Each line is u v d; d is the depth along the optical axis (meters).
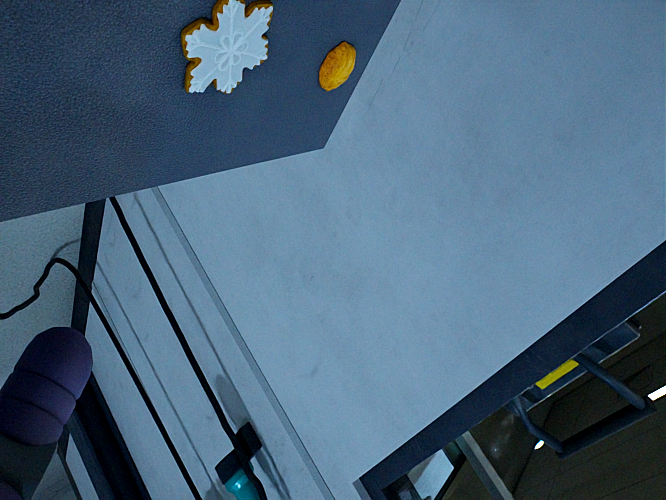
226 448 1.264
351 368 0.844
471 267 0.632
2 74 0.294
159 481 1.705
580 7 0.476
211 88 0.436
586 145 0.502
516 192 0.567
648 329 4.961
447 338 0.686
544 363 0.614
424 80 0.614
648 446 3.425
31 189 0.372
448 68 0.588
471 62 0.566
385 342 0.772
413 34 0.609
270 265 0.935
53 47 0.304
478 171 0.593
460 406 0.723
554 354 0.602
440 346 0.698
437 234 0.657
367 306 0.781
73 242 1.619
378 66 0.657
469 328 0.657
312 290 0.866
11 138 0.329
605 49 0.470
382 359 0.786
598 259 0.521
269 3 0.403
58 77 0.321
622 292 0.530
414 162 0.654
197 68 0.396
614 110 0.477
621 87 0.468
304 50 0.493
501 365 0.636
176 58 0.382
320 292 0.852
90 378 1.953
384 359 0.783
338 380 0.876
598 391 5.034
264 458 1.136
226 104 0.467
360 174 0.725
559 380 1.050
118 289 1.530
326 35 0.501
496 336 0.631
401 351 0.753
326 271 0.828
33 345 0.125
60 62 0.314
